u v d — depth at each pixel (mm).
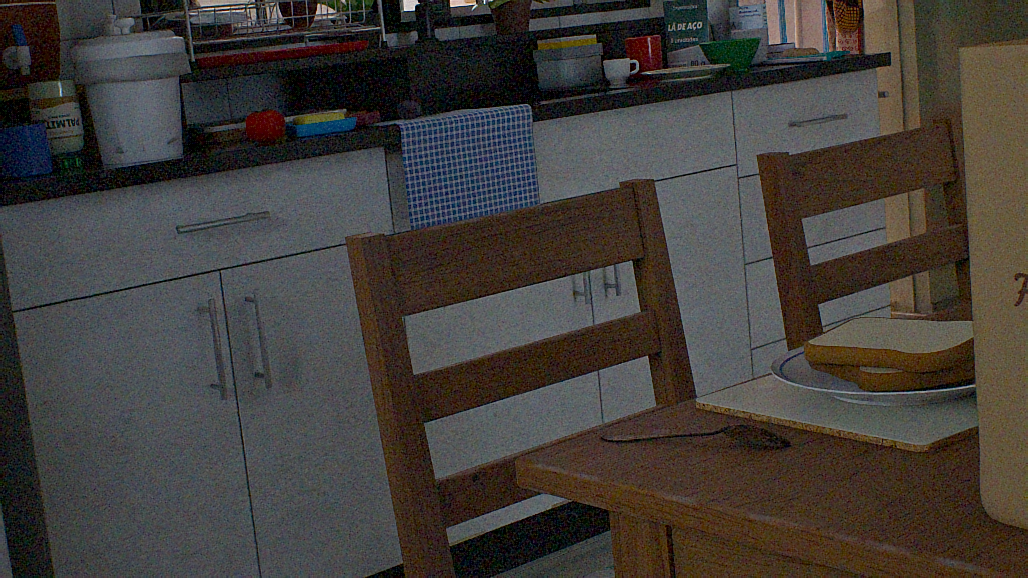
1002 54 792
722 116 3225
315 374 2616
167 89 2414
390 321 1399
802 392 1143
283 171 2550
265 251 2538
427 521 1408
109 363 2373
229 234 2493
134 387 2402
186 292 2450
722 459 1019
